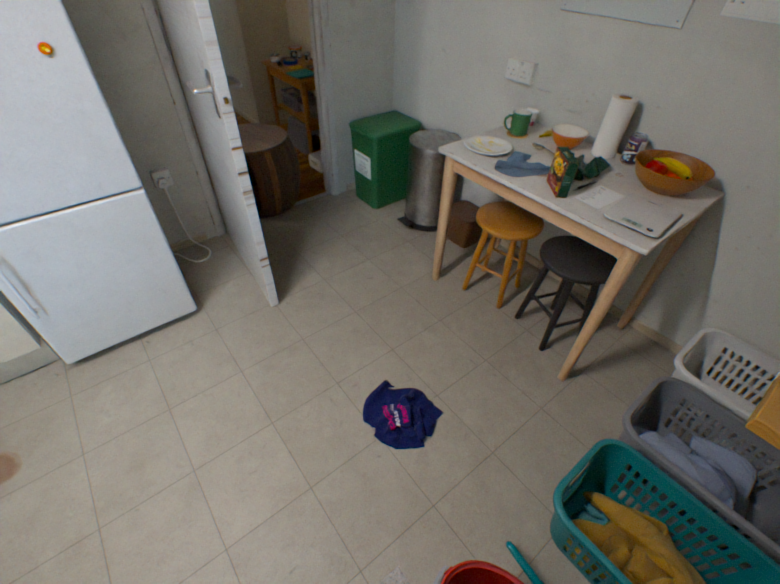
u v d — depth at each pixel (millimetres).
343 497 1338
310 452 1449
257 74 3423
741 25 1233
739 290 1527
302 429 1514
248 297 2039
